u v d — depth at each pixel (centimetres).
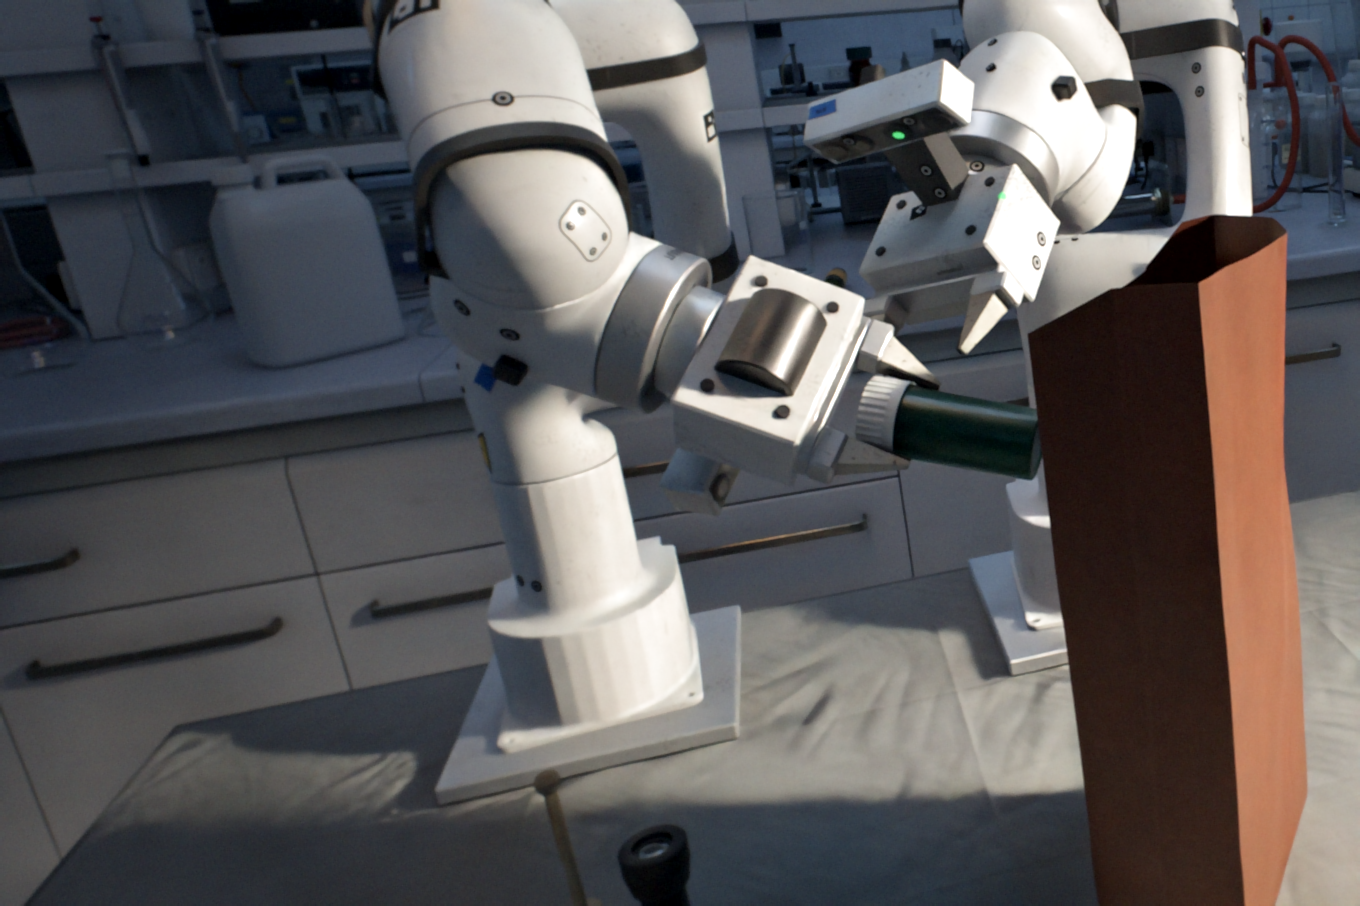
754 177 224.4
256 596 167.5
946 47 262.7
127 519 160.6
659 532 180.8
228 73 234.9
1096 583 51.2
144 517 161.1
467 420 170.0
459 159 47.6
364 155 204.1
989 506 194.6
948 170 61.7
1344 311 203.8
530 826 73.2
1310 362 204.2
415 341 183.2
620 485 82.3
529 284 48.3
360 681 174.4
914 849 68.5
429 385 163.4
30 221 239.4
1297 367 203.7
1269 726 57.9
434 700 88.7
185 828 75.7
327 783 79.3
